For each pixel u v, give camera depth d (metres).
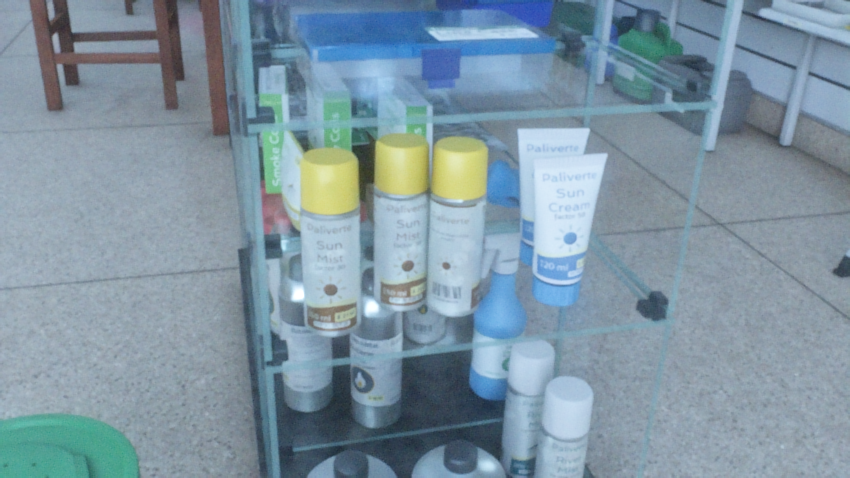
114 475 0.806
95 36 2.819
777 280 1.689
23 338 1.416
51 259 1.683
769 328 1.516
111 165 2.176
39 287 1.577
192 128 2.474
